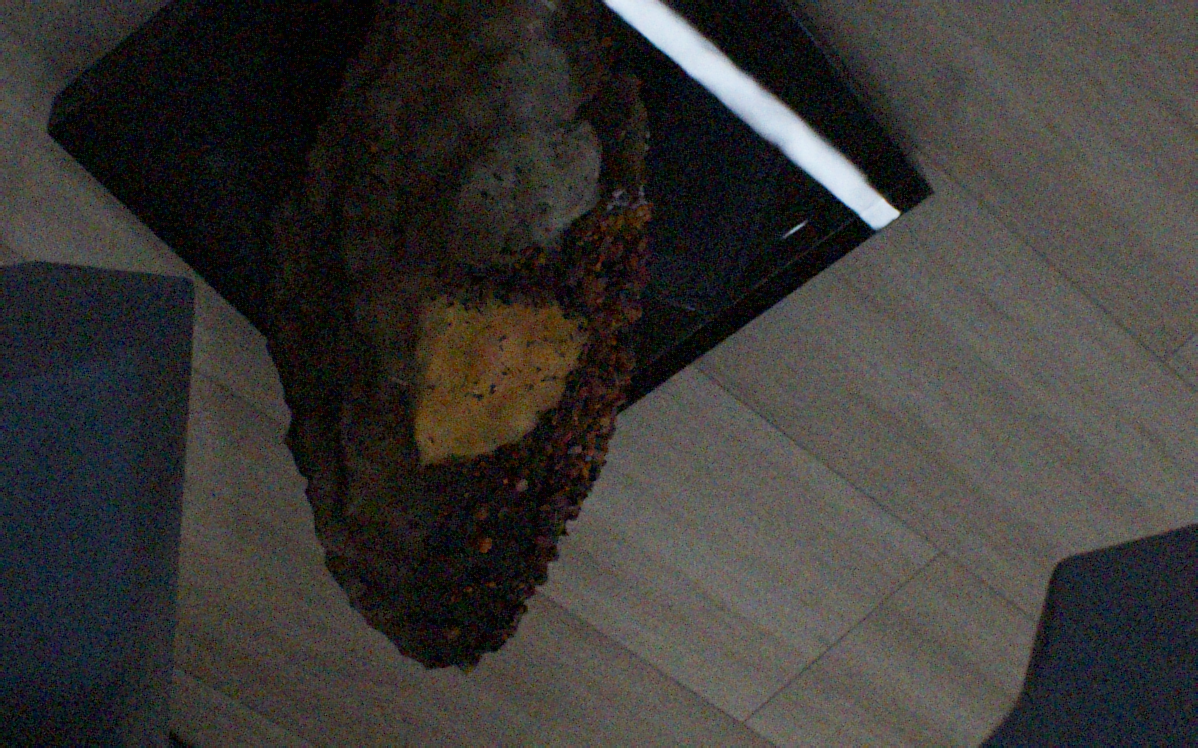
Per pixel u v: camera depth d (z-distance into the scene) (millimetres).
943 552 304
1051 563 308
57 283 140
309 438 220
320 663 302
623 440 287
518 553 220
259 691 303
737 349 281
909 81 262
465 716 311
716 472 292
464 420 202
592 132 202
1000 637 315
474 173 195
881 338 282
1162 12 260
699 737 319
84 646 129
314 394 220
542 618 302
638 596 302
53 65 247
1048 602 110
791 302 278
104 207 258
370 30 211
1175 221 278
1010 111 266
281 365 224
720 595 304
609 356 236
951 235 275
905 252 275
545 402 205
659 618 305
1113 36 262
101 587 129
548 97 202
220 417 277
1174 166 273
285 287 222
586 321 204
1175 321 287
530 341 201
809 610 307
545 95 202
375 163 199
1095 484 301
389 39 209
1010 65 262
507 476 212
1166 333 288
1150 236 279
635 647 307
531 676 308
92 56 247
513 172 196
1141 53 263
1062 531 305
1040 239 277
